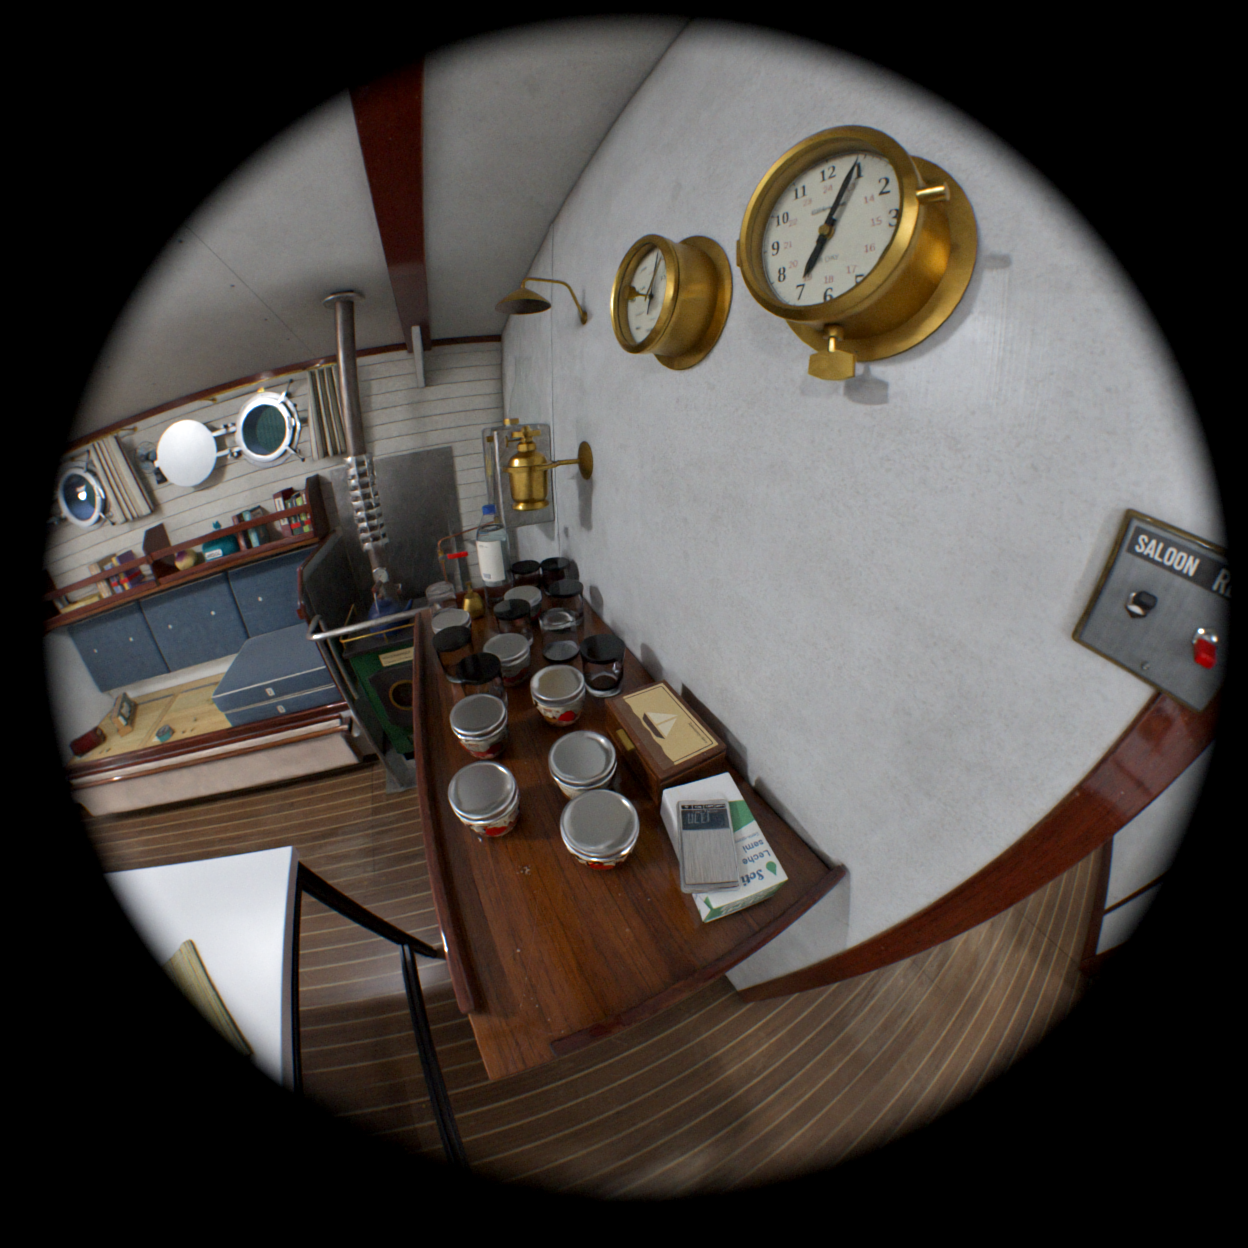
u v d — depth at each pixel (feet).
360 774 4.286
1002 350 0.429
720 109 0.623
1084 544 0.397
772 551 1.260
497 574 2.978
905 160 0.277
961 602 0.687
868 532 0.898
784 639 1.299
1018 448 0.477
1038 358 0.370
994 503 0.562
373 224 1.532
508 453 3.089
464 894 1.102
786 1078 1.469
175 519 3.001
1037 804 0.505
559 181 1.597
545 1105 1.329
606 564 2.689
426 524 5.473
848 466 0.897
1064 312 0.285
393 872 3.138
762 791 1.580
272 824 3.161
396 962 2.237
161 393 2.046
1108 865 1.911
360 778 4.225
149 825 2.239
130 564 2.402
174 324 1.303
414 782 4.316
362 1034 1.498
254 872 1.097
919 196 0.301
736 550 1.432
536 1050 0.627
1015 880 0.514
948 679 0.745
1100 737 0.381
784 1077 1.481
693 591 1.774
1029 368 0.395
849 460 0.888
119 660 2.687
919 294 0.491
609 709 1.810
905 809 0.887
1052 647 0.487
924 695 0.816
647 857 1.321
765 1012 2.061
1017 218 0.261
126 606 2.673
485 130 0.991
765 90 0.470
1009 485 0.519
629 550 2.297
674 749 1.561
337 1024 1.490
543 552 4.454
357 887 2.842
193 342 1.688
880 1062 1.382
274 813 3.313
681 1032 1.970
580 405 2.475
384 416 4.388
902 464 0.749
